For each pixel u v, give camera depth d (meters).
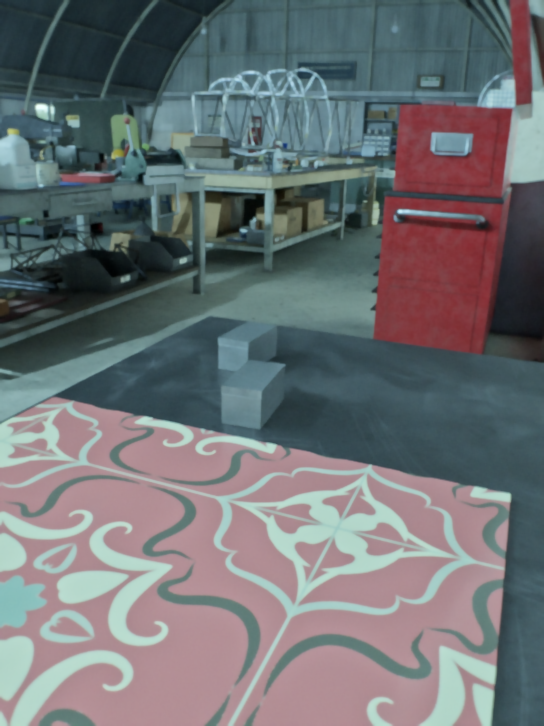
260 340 0.556
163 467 0.377
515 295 3.672
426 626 0.256
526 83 2.269
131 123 9.124
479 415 0.474
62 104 12.041
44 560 0.289
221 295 4.564
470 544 0.311
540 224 3.408
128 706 0.215
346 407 0.481
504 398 0.508
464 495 0.356
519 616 0.268
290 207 6.063
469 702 0.220
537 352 3.491
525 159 3.782
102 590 0.271
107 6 12.661
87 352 3.264
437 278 2.605
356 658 0.239
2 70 11.586
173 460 0.386
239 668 0.233
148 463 0.381
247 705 0.217
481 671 0.234
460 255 2.540
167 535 0.312
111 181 3.491
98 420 0.437
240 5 15.138
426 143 2.468
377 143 11.776
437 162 2.474
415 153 2.496
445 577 0.286
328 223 7.164
